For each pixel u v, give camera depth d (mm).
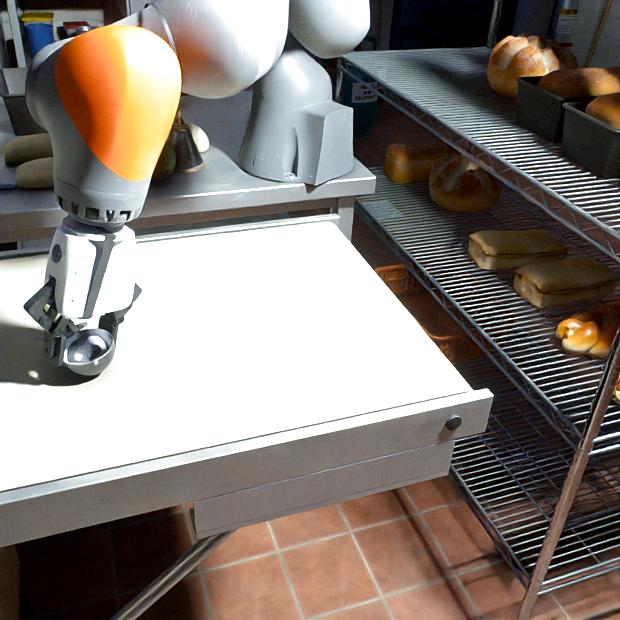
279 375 869
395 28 6905
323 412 814
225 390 839
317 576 1665
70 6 4023
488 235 1601
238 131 1700
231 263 1103
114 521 1772
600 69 1339
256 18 800
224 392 836
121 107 679
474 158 1306
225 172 1474
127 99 677
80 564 1661
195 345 914
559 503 1212
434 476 896
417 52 1909
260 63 829
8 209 1274
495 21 1949
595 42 5141
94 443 754
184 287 1035
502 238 1597
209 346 913
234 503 790
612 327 1283
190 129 1564
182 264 1093
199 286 1040
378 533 1781
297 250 1151
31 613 1548
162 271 1072
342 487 843
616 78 1309
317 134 1388
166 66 702
